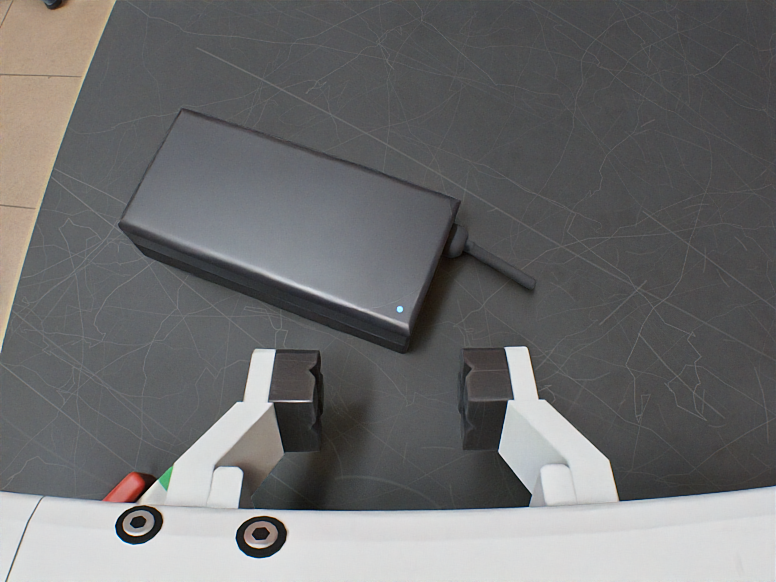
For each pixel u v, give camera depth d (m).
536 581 0.094
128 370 0.190
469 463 0.184
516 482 0.183
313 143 0.213
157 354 0.192
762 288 0.201
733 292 0.200
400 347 0.185
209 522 0.103
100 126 0.215
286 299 0.182
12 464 0.181
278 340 0.194
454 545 0.100
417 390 0.190
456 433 0.187
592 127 0.217
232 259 0.174
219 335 0.194
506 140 0.215
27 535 0.099
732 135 0.218
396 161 0.212
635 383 0.191
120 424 0.186
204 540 0.100
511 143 0.214
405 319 0.170
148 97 0.218
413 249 0.176
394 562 0.098
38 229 0.203
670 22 0.232
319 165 0.183
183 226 0.177
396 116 0.217
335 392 0.190
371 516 0.105
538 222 0.206
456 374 0.192
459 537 0.101
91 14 1.318
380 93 0.219
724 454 0.185
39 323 0.194
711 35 0.231
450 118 0.217
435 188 0.209
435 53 0.225
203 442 0.125
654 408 0.189
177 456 0.183
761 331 0.197
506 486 0.182
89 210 0.205
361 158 0.212
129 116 0.216
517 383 0.137
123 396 0.188
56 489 0.179
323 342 0.194
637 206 0.209
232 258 0.175
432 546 0.099
